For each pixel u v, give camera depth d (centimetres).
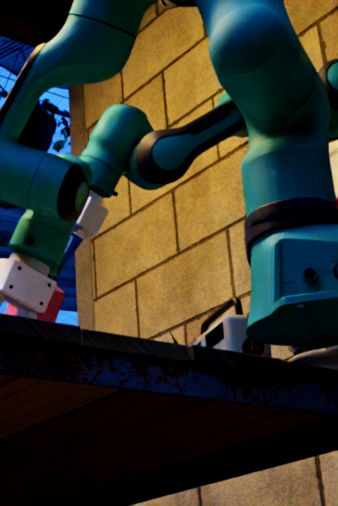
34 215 150.7
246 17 110.3
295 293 102.4
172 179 171.2
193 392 107.9
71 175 143.7
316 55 228.5
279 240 105.1
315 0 232.6
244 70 109.8
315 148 111.7
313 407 119.8
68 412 127.7
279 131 118.9
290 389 118.3
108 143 175.8
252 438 153.5
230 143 248.1
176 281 255.0
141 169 170.6
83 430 138.0
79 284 293.0
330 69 179.7
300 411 137.6
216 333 137.3
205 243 248.3
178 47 275.9
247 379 114.2
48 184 142.8
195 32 270.6
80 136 310.2
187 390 107.4
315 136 115.1
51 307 172.7
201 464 170.0
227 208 243.9
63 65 142.4
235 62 109.8
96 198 175.8
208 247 247.0
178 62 274.4
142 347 105.2
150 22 290.6
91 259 290.8
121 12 141.1
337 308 102.7
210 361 110.5
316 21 230.9
